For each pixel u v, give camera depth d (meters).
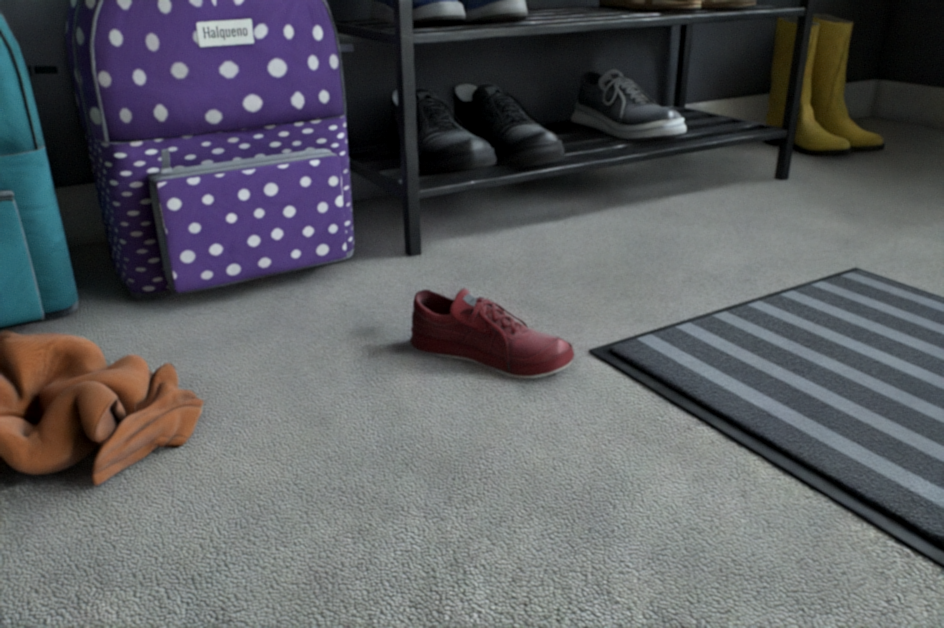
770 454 0.661
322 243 1.005
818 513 0.596
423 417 0.726
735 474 0.641
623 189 1.401
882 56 1.931
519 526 0.587
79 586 0.537
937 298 0.933
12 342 0.710
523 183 1.445
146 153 0.904
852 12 1.830
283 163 0.945
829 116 1.669
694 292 0.980
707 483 0.631
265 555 0.562
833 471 0.630
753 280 1.013
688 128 1.456
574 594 0.525
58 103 1.100
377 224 1.239
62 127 1.112
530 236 1.178
